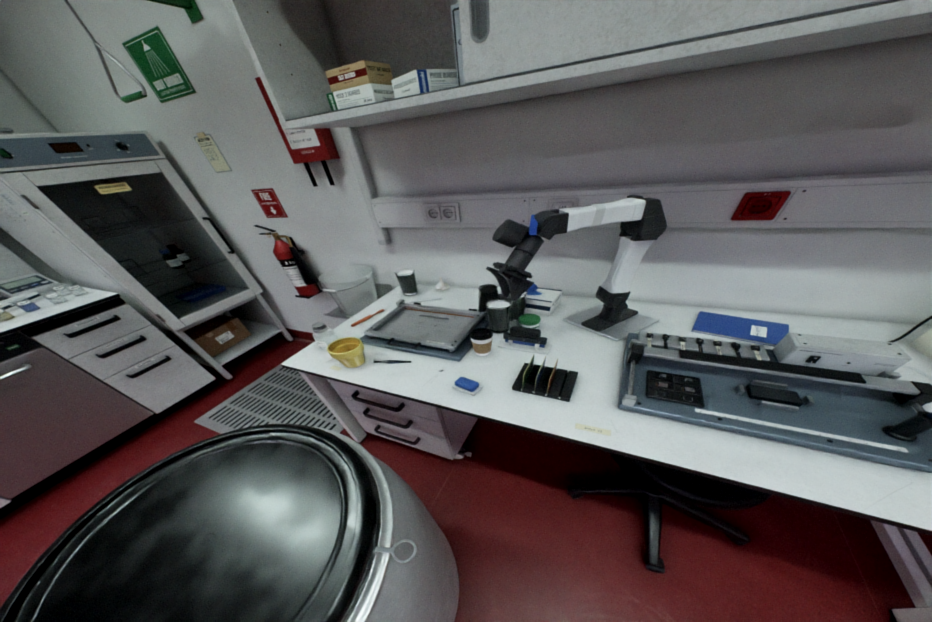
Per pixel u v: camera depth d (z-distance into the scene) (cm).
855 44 57.3
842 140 67.8
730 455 59.9
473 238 121.2
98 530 42.3
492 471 132.4
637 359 78.2
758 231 85.2
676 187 79.7
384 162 112.2
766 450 60.0
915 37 55.9
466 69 60.1
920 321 86.1
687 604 90.2
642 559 100.5
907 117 62.4
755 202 75.8
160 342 166.6
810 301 92.8
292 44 79.0
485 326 107.0
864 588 89.2
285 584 34.6
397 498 49.4
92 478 151.5
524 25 52.8
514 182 100.2
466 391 81.6
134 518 43.2
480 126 92.3
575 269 114.3
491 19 53.8
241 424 171.9
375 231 133.2
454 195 105.4
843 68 61.1
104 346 147.7
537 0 50.2
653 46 49.2
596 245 104.9
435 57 82.5
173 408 186.7
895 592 87.8
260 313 244.6
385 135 105.0
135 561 38.3
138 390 163.6
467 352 97.8
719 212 80.0
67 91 147.0
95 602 35.0
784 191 71.9
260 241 175.5
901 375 72.0
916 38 55.9
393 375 91.9
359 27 84.1
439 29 78.1
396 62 86.7
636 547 103.5
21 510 140.4
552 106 82.5
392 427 127.6
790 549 98.7
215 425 173.3
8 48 141.3
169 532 41.0
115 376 154.0
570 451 136.6
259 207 155.1
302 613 32.1
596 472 127.1
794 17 42.4
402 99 67.7
